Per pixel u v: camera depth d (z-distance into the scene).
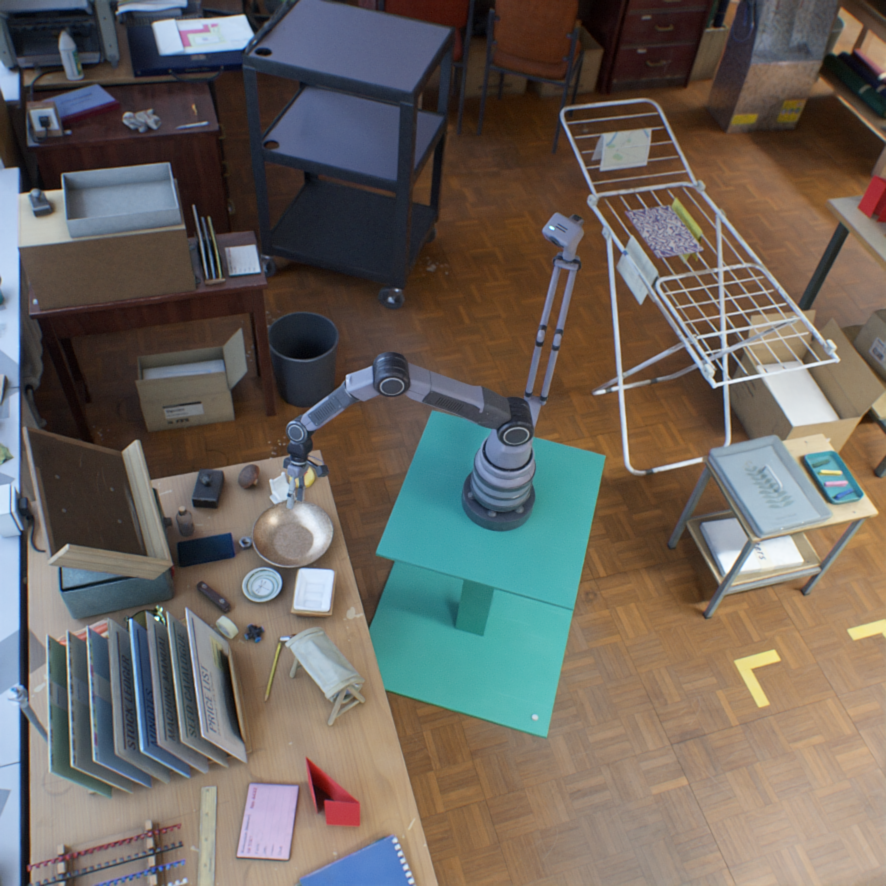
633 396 3.769
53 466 1.969
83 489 2.002
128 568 1.945
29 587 2.167
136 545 2.034
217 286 2.970
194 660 1.865
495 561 2.352
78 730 1.755
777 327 3.075
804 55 5.064
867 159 5.174
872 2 4.858
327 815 1.829
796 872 2.579
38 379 3.360
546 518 2.456
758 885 2.548
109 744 1.773
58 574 2.050
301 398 3.523
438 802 2.621
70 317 2.892
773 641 3.064
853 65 5.273
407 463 3.432
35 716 1.793
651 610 3.103
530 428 2.173
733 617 3.113
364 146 3.621
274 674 2.077
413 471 2.523
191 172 3.691
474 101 5.220
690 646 3.025
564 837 2.588
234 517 2.348
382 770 1.955
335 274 4.115
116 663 1.847
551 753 2.745
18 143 3.659
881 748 2.847
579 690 2.887
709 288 4.281
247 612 2.174
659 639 3.032
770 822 2.666
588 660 2.959
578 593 3.122
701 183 3.406
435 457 2.562
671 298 4.209
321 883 1.785
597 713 2.842
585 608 3.086
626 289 4.223
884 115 4.998
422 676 2.858
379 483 3.359
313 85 3.880
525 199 4.627
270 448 3.423
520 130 5.057
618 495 3.419
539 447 2.620
